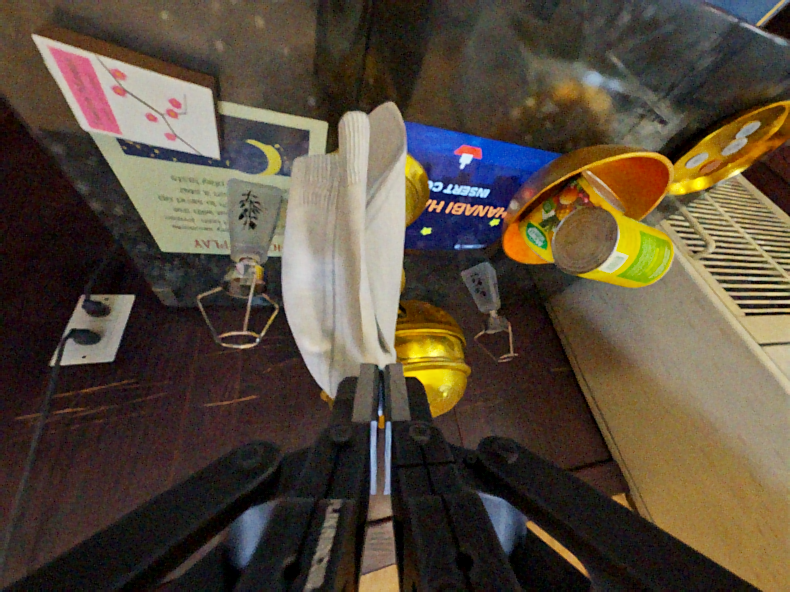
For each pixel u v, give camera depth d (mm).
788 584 439
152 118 245
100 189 320
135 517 51
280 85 262
